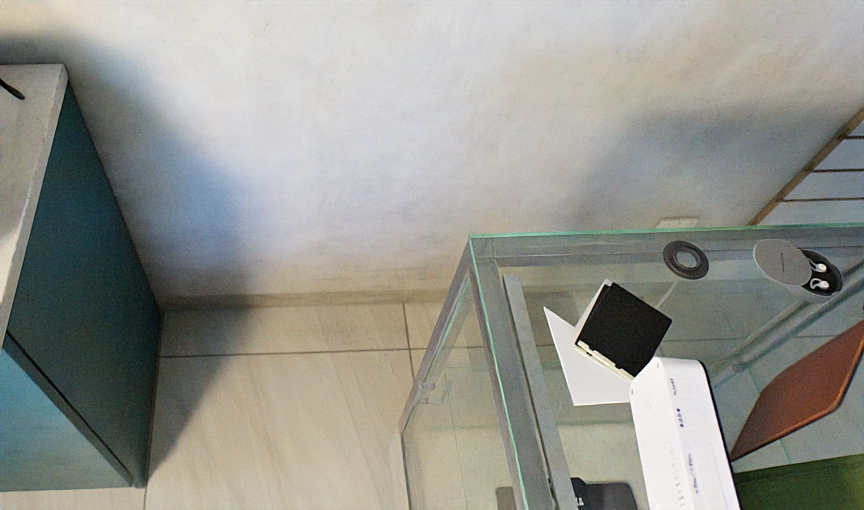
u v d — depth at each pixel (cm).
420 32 97.3
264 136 115.1
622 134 117.6
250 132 114.1
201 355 161.8
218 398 155.3
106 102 107.2
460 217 137.7
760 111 113.7
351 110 110.4
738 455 56.9
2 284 77.4
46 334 89.4
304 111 110.3
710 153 122.7
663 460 54.2
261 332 165.0
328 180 126.0
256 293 162.4
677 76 106.3
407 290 163.5
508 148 119.8
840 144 118.7
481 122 113.8
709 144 120.6
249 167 122.0
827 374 51.3
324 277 156.8
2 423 98.4
